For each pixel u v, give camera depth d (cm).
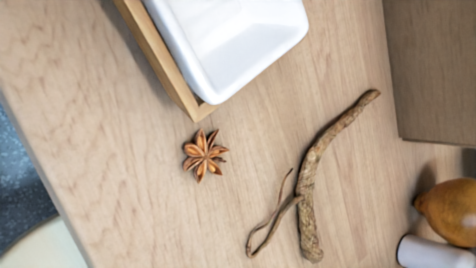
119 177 22.0
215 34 22.4
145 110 22.6
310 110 31.6
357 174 36.7
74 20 19.7
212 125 25.7
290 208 31.3
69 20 19.5
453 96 34.8
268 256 30.2
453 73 34.1
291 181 31.0
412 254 41.2
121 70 21.4
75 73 20.0
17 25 18.1
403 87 38.1
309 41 30.7
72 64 19.8
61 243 48.9
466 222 37.4
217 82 20.2
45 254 47.8
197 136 24.3
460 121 35.3
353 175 36.3
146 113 22.6
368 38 35.6
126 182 22.3
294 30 22.9
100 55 20.7
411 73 36.9
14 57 18.2
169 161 23.9
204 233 26.1
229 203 27.2
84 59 20.2
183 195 24.8
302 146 31.4
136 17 18.0
